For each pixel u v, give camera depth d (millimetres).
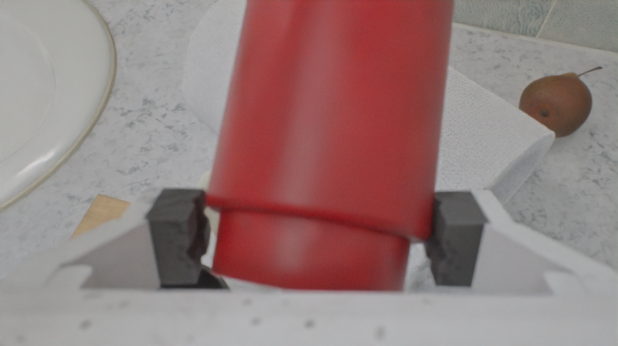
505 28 583
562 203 455
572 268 79
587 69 553
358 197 86
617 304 62
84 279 76
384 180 88
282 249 88
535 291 87
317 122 88
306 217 88
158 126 507
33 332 56
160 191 106
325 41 91
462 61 561
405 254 99
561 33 567
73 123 497
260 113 92
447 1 106
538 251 85
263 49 97
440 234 100
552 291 74
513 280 91
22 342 54
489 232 94
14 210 451
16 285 75
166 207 100
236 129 96
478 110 365
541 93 453
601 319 58
